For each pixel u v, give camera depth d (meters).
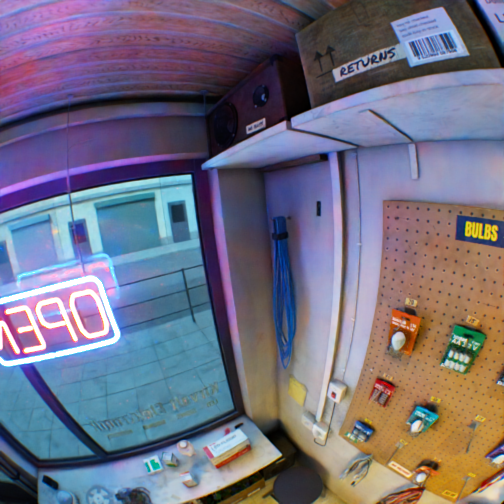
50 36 0.127
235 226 0.786
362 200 0.487
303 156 0.568
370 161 0.436
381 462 0.439
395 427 0.415
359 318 0.561
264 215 0.847
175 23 0.237
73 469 0.498
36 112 0.329
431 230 0.330
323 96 0.260
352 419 0.585
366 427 0.502
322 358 0.730
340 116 0.240
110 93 0.432
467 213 0.251
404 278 0.404
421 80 0.119
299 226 0.713
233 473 0.705
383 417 0.462
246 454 0.827
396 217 0.397
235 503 0.752
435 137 0.259
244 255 0.827
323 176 0.576
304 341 0.811
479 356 0.228
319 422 0.776
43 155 0.396
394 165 0.385
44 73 0.213
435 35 0.084
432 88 0.113
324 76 0.243
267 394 1.064
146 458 0.750
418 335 0.377
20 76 0.168
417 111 0.175
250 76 0.371
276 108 0.353
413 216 0.361
